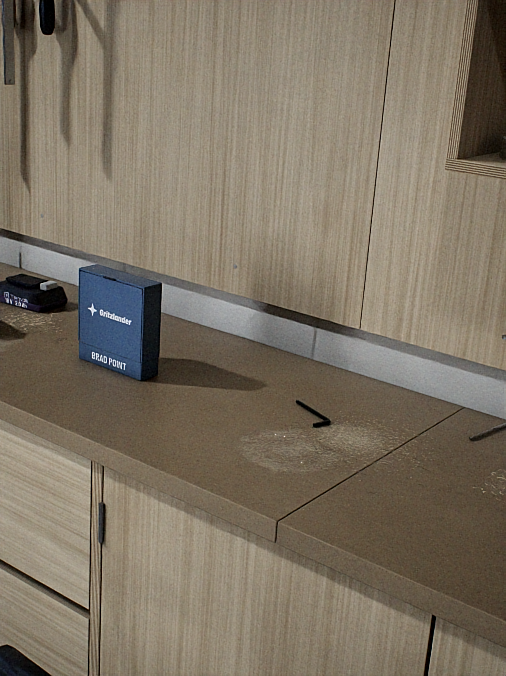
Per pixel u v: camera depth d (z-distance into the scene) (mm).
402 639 1075
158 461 1258
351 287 1565
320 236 1580
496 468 1304
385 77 1448
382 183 1490
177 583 1282
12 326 1722
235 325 1756
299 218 1598
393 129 1459
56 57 1859
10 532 1489
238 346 1700
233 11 1588
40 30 1869
